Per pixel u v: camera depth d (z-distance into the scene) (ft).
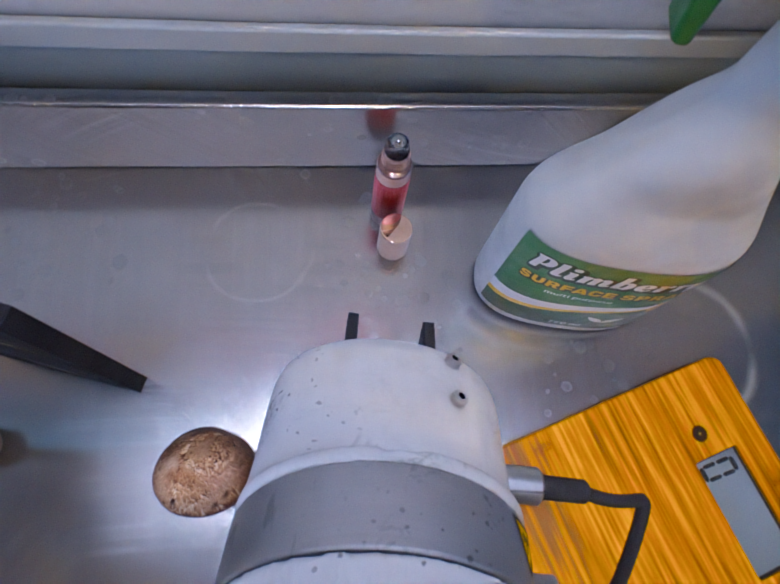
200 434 0.896
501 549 0.380
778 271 1.191
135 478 0.938
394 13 0.894
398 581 0.329
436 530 0.360
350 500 0.369
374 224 1.137
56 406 0.964
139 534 0.911
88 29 0.861
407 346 0.555
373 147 1.113
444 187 1.182
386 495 0.372
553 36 0.940
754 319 1.148
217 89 1.021
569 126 1.090
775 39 0.503
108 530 0.909
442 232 1.146
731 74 0.561
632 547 0.538
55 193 1.094
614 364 1.086
